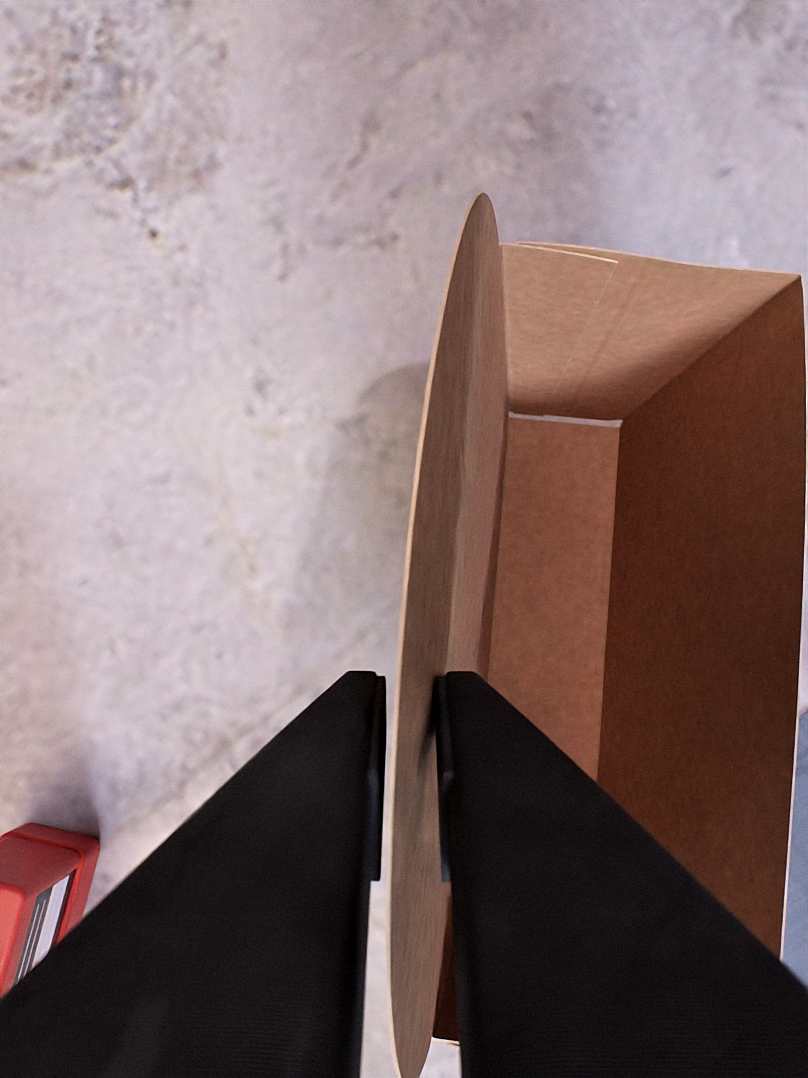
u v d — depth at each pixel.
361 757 0.096
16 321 0.238
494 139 0.245
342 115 0.245
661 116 0.246
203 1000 0.063
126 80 0.246
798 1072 0.057
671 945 0.068
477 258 0.130
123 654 0.227
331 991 0.065
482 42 0.248
